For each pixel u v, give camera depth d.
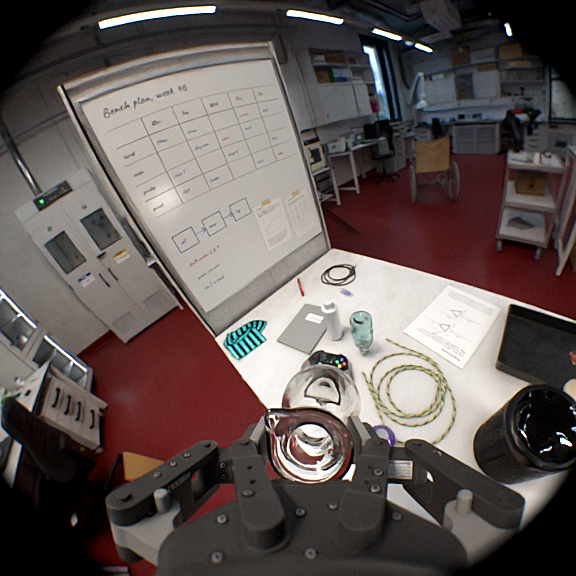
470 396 0.417
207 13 1.978
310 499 0.056
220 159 0.703
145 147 0.547
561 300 1.038
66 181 1.574
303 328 0.787
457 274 1.658
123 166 0.528
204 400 1.490
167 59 0.484
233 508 0.051
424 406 0.449
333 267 1.042
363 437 0.097
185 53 0.498
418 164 2.714
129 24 1.542
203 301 0.835
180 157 0.621
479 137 4.213
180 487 0.063
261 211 0.873
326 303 0.626
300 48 3.001
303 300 0.930
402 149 4.716
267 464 1.021
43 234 1.570
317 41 3.119
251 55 0.627
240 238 0.854
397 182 4.088
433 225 2.390
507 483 0.236
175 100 0.543
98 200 1.835
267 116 0.746
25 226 1.432
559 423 0.186
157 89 0.499
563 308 0.992
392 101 4.976
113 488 0.914
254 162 0.784
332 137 4.140
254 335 0.849
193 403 1.491
